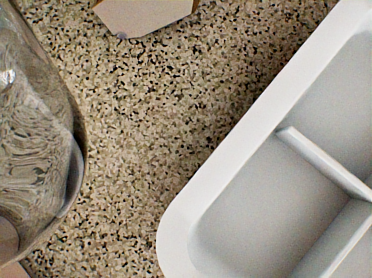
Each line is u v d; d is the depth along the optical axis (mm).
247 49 179
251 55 179
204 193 143
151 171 177
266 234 173
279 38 179
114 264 176
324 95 175
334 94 176
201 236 168
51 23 179
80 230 176
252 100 178
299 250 173
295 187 174
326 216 174
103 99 178
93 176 177
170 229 142
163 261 142
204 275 142
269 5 180
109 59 179
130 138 178
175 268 142
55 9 179
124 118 178
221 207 172
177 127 178
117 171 177
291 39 179
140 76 178
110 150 177
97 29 179
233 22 180
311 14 180
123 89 178
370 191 149
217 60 179
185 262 142
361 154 175
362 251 173
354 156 175
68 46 179
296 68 145
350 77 176
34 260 175
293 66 145
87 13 179
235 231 173
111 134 178
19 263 163
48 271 175
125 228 176
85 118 178
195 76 179
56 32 179
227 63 179
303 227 174
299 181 174
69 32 179
